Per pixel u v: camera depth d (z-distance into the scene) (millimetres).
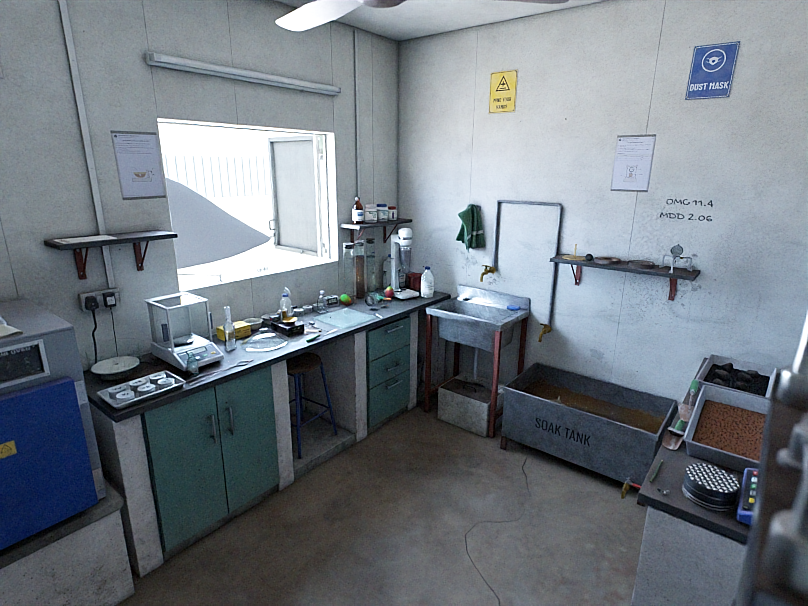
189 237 9367
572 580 2180
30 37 1943
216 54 2546
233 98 2664
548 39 2933
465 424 3397
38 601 1796
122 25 2186
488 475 2910
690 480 1551
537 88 3036
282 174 3715
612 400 3146
